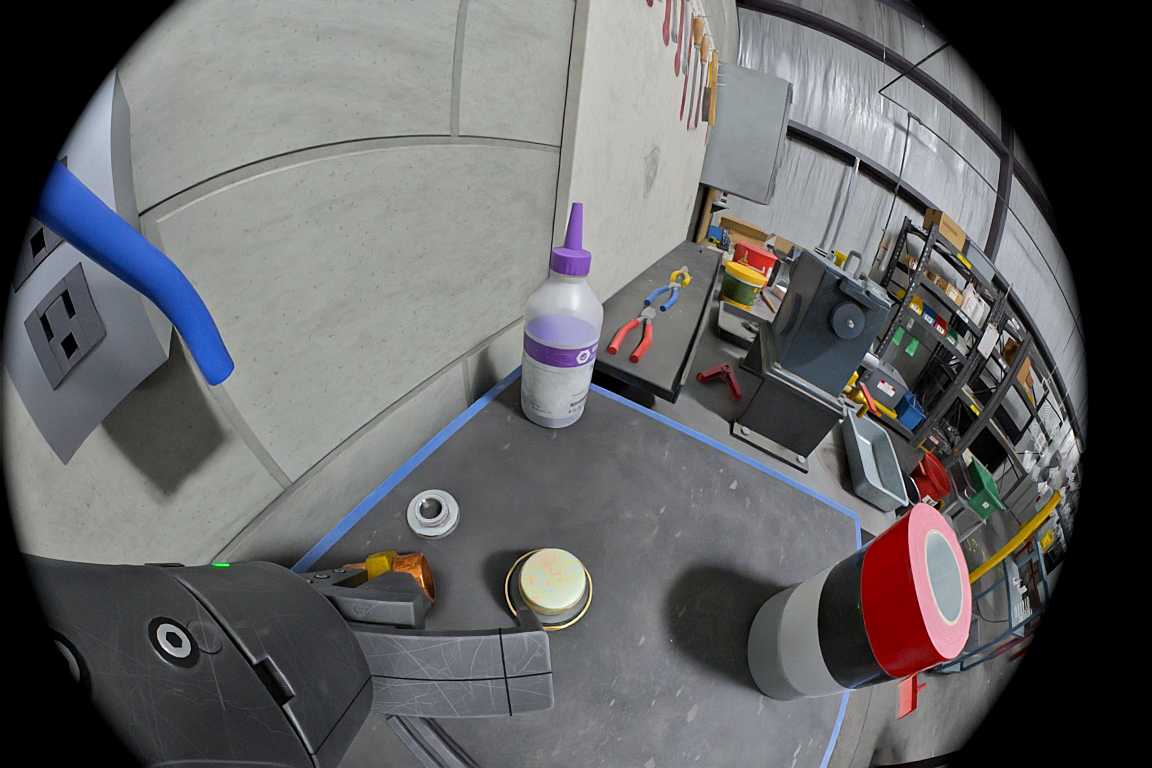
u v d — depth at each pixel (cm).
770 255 89.7
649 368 41.0
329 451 20.2
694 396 47.4
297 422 16.8
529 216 29.0
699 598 17.7
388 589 10.1
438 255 21.9
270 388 14.2
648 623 16.6
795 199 200.2
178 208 5.2
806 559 19.0
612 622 16.7
